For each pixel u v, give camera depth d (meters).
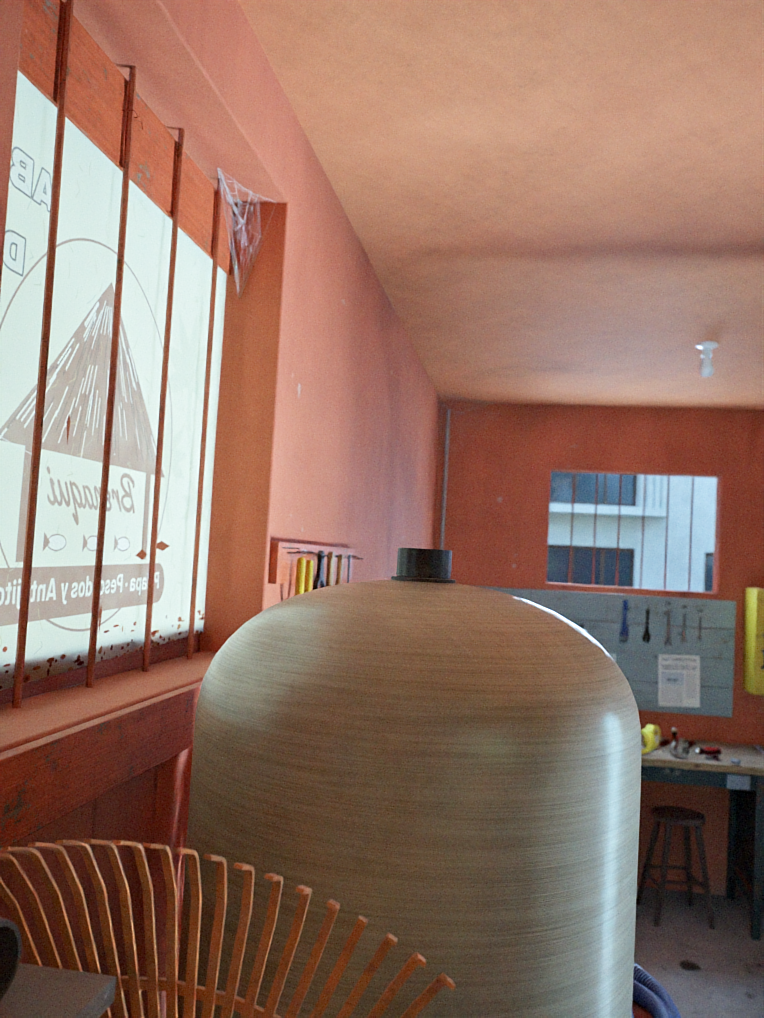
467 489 5.477
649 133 2.003
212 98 1.542
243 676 1.056
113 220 1.450
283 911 0.960
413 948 0.921
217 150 1.742
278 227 1.977
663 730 5.206
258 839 0.986
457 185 2.335
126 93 1.453
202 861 1.064
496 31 1.650
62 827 1.109
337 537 2.655
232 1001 0.742
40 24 1.198
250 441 1.958
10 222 1.170
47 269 1.226
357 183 2.357
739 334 3.623
